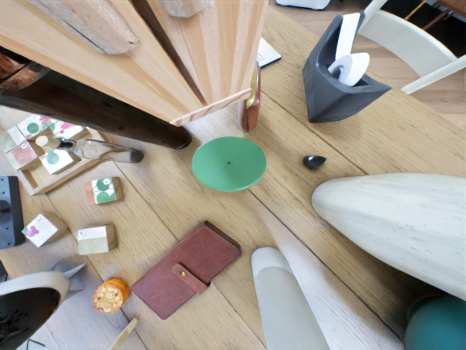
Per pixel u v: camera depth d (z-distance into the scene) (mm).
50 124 213
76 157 209
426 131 168
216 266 159
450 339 97
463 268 55
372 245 89
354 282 156
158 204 195
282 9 1062
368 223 88
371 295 153
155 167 203
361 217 93
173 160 201
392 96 178
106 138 214
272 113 194
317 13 1023
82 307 188
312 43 200
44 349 923
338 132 180
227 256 159
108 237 186
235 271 172
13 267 208
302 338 77
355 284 156
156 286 163
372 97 127
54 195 217
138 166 207
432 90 862
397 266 83
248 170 91
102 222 202
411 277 151
